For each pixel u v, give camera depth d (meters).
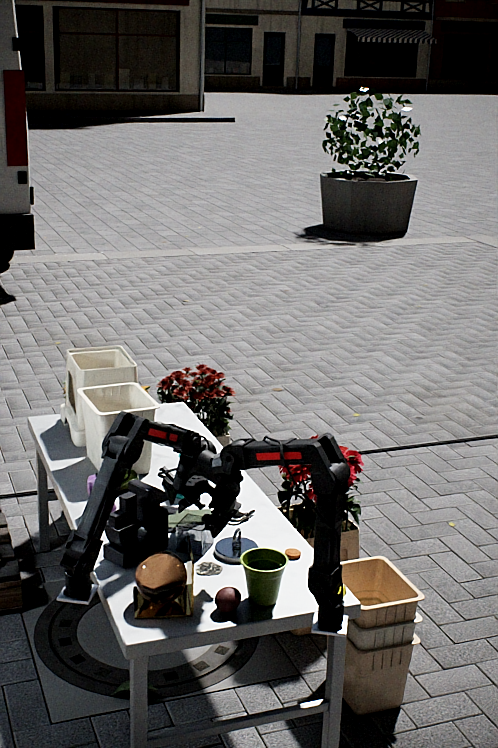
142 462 3.082
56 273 8.172
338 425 5.004
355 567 2.915
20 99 7.079
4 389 5.401
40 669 2.991
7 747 2.654
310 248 9.444
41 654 3.063
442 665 3.056
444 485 4.328
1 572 3.247
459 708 2.857
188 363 5.922
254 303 7.352
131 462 2.407
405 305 7.399
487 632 3.236
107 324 6.711
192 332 6.567
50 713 2.795
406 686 2.949
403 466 4.530
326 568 2.240
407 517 4.021
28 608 3.313
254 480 4.333
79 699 2.858
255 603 2.382
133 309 7.105
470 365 6.007
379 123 10.633
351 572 2.915
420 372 5.851
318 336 6.540
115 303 7.258
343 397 5.401
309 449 2.165
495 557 3.721
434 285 8.068
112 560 2.563
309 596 2.432
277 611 2.364
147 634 2.259
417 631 3.232
